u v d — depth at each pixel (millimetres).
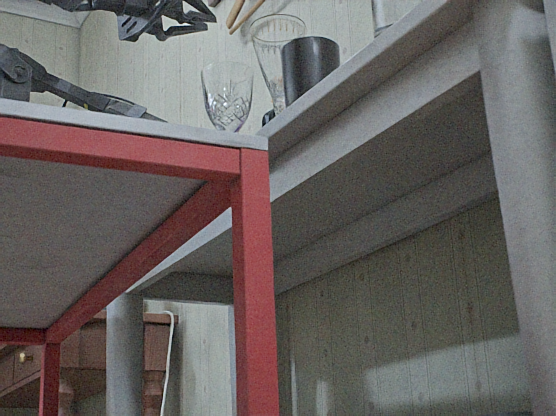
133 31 1230
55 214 1070
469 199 1179
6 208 1041
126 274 1242
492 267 1233
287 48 1112
